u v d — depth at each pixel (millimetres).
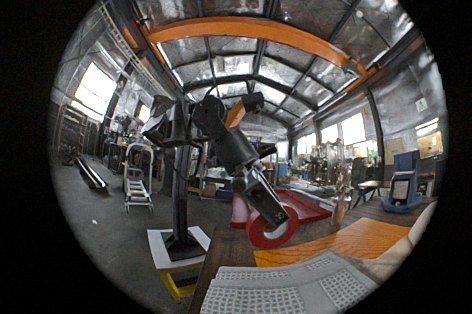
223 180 2270
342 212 157
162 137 205
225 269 68
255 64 7679
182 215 382
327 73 5811
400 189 82
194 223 1159
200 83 8733
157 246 254
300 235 153
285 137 14687
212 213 1604
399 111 1840
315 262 62
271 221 120
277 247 125
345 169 183
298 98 9508
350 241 83
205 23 2708
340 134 6292
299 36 2965
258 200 129
